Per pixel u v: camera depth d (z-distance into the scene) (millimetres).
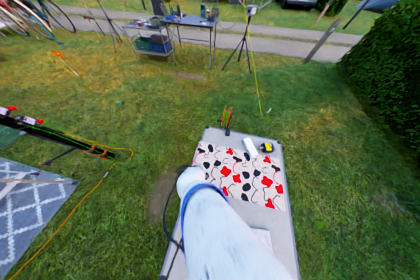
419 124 1218
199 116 1629
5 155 1229
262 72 2325
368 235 944
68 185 1092
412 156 1267
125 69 2271
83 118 1557
